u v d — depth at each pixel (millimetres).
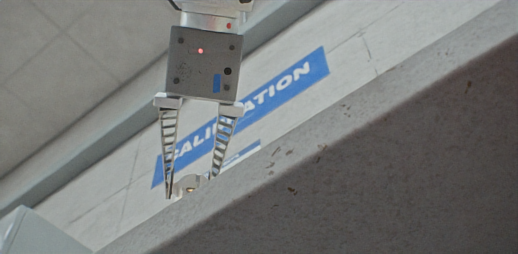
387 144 334
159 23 3208
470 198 364
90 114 3529
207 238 383
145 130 2710
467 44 313
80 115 3599
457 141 334
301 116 1853
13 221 1605
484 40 305
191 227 378
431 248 394
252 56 2451
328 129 347
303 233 382
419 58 333
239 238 384
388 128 327
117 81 3444
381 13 1956
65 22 3194
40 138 3712
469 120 324
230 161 1958
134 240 417
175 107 577
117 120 2768
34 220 1664
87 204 2571
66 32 3231
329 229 380
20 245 1573
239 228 378
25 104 3539
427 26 1717
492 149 338
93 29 3225
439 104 317
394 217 374
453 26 1629
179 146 2324
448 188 358
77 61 3354
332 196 360
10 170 3880
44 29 3219
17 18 3174
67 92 3490
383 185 355
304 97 1922
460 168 347
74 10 3149
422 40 1685
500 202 366
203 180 595
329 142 337
